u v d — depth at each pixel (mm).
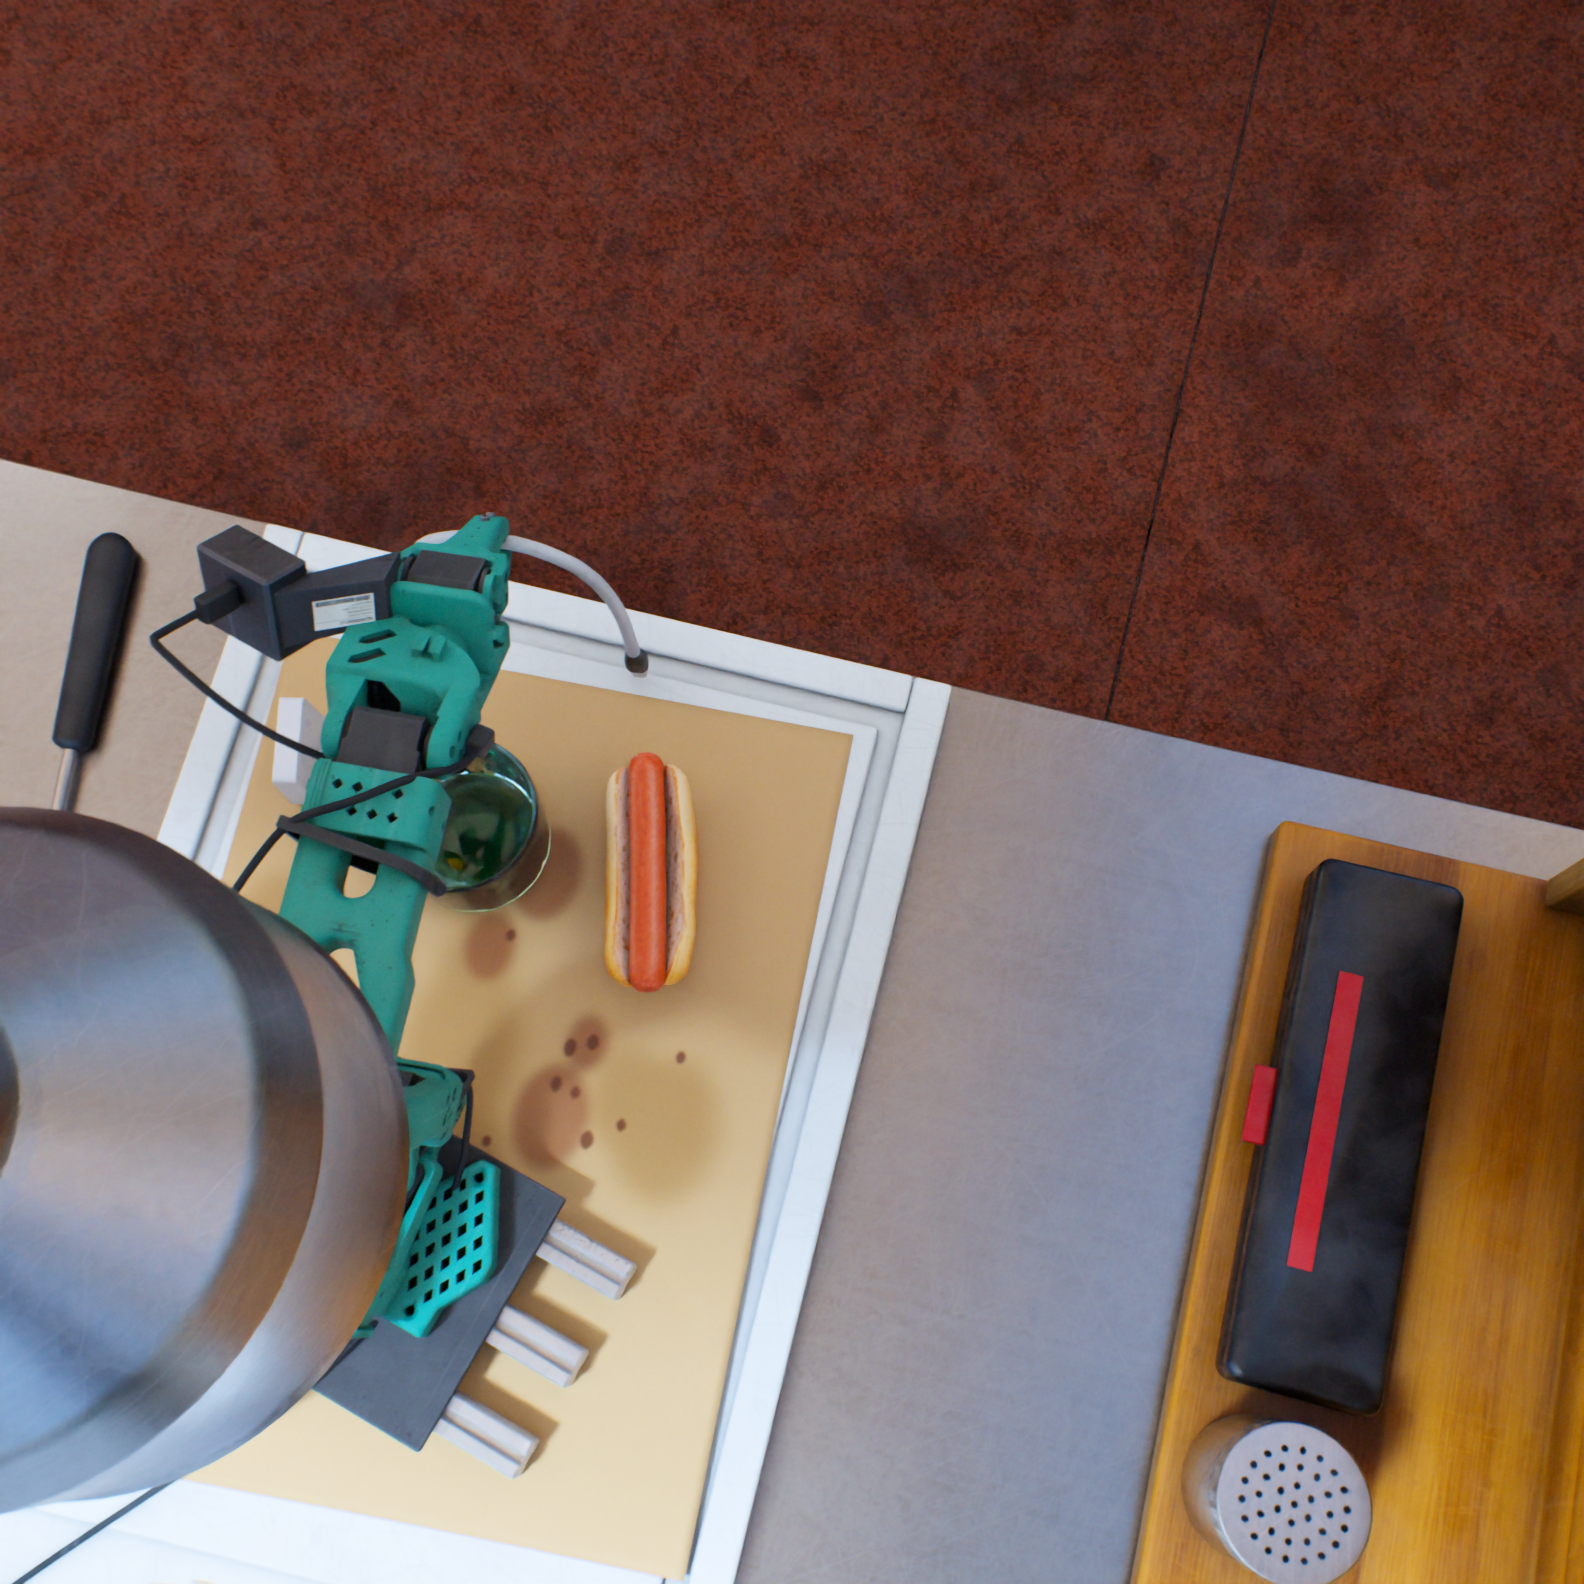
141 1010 490
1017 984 1073
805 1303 1032
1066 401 2118
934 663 2045
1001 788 1102
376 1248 597
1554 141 2183
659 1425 989
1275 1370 960
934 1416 1017
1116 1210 1041
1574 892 1013
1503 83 2203
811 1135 1024
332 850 789
